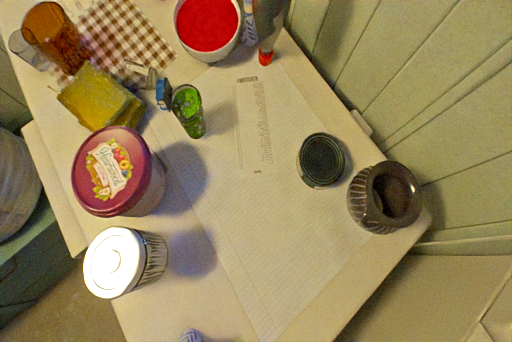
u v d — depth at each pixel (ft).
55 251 3.243
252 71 1.698
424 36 1.302
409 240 1.421
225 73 1.690
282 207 1.454
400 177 1.214
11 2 1.824
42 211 2.686
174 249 1.386
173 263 1.367
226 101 1.634
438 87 1.369
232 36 1.556
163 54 1.721
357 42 1.689
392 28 1.428
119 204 1.073
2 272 2.752
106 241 1.015
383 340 1.623
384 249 1.404
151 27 1.779
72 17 1.792
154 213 1.437
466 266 1.563
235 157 1.532
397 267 2.189
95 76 1.439
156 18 1.804
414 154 1.740
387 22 1.436
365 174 1.272
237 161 1.521
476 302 1.300
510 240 1.436
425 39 1.310
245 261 1.372
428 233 2.021
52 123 1.576
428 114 1.499
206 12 1.604
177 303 1.316
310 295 1.333
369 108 1.885
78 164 1.128
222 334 1.281
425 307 1.564
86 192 1.095
